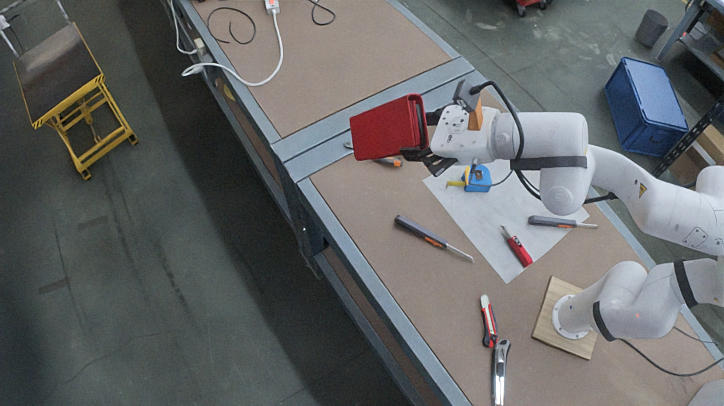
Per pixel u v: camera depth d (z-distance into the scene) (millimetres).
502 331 1024
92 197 2163
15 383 1608
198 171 2266
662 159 2431
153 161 2291
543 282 1089
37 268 1928
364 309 1634
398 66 1458
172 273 1976
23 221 2063
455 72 1456
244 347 1823
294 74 1425
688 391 919
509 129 602
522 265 1111
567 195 574
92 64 1820
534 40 2913
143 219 2111
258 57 1466
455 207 1192
